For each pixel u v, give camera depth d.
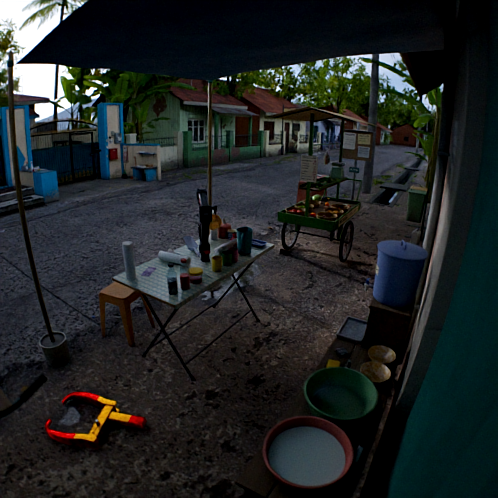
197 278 2.058
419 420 0.933
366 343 1.835
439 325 1.110
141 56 1.800
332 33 1.615
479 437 0.322
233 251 2.347
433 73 4.642
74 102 13.418
